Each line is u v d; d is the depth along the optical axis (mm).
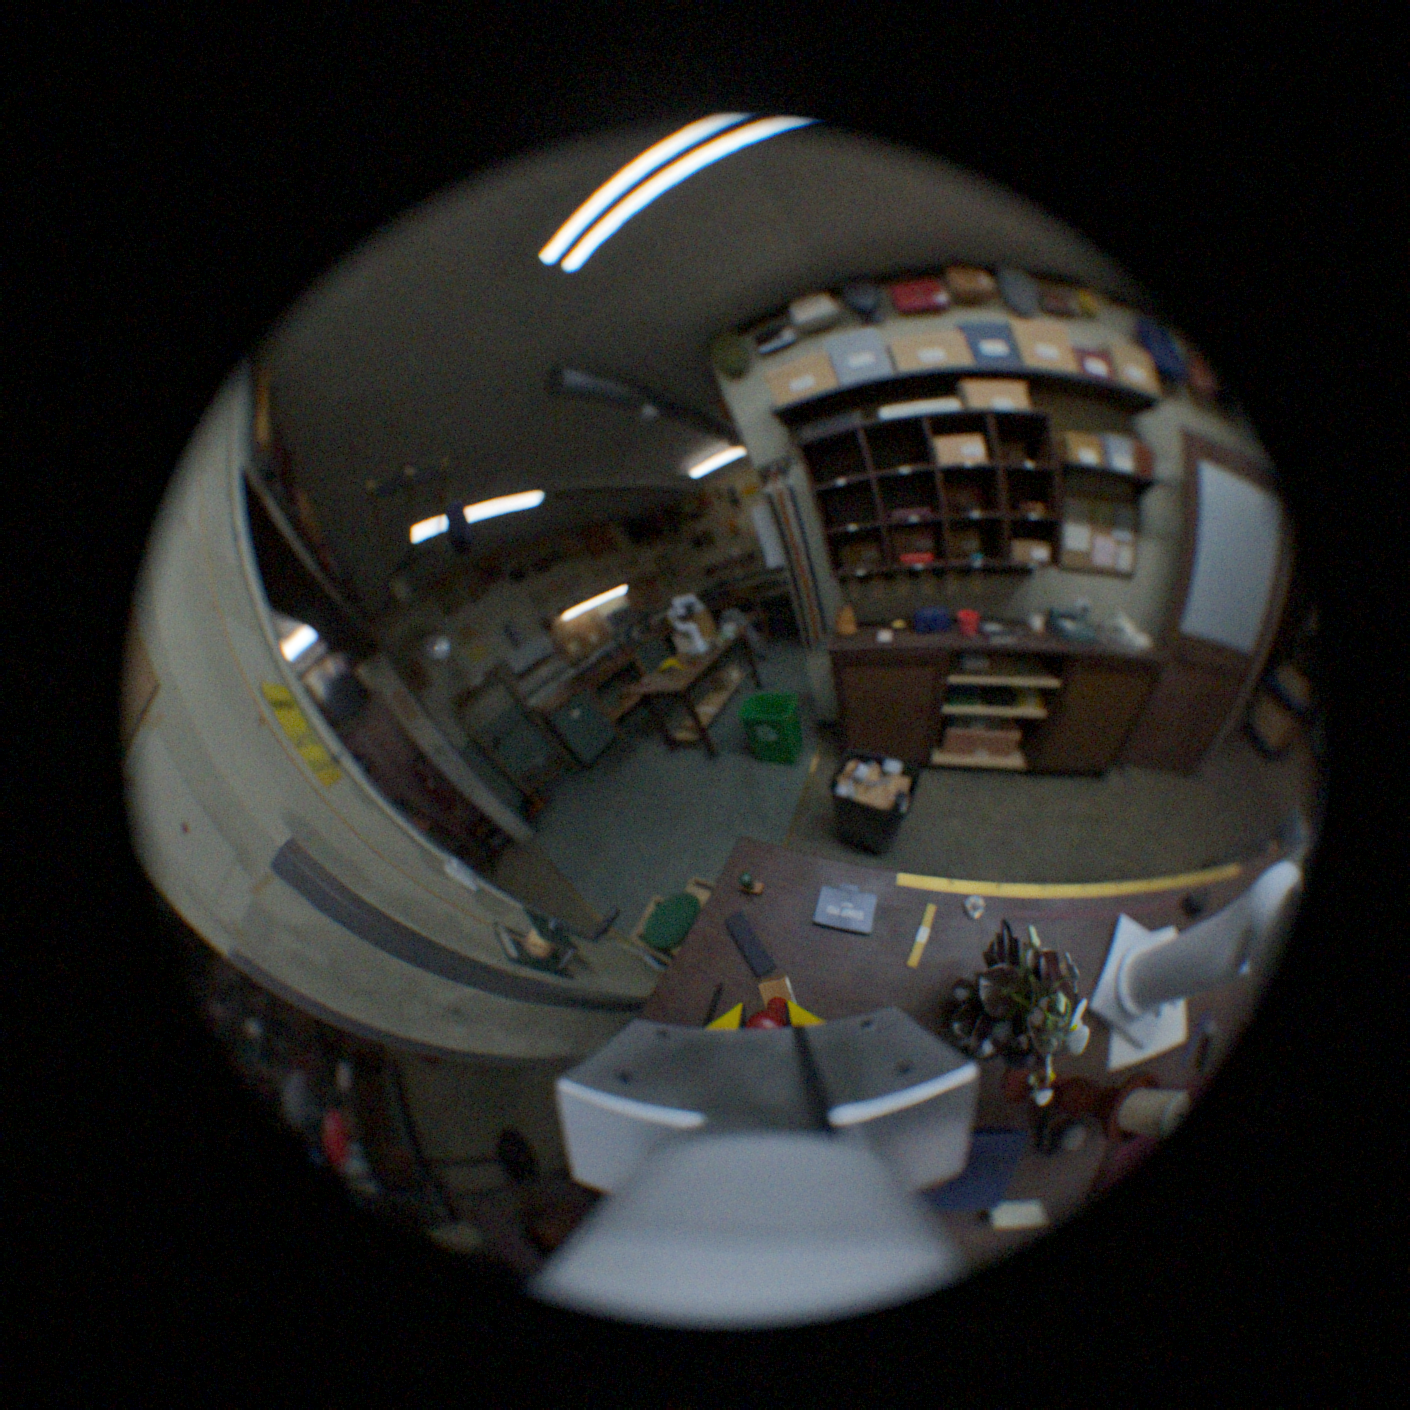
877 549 1048
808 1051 51
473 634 2022
